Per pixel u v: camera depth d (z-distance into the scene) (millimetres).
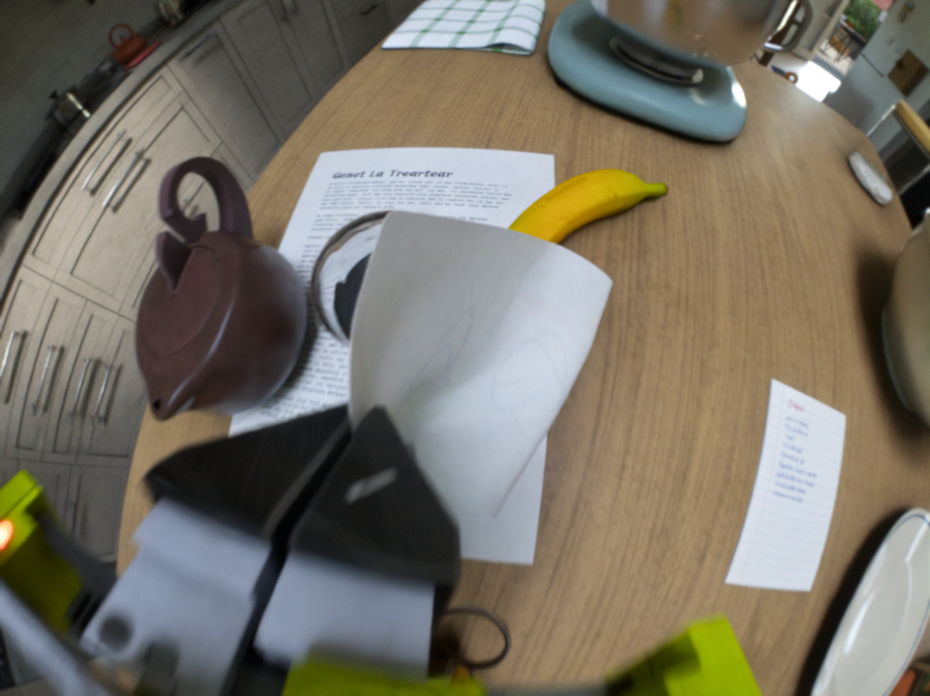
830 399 178
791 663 114
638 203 232
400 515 51
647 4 158
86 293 649
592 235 224
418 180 245
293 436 67
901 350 149
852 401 175
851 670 87
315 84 1352
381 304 79
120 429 862
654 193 218
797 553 146
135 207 754
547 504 175
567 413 190
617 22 195
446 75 293
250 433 62
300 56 1156
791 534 151
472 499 167
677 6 144
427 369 133
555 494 176
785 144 264
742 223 226
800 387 183
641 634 145
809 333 195
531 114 267
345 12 1238
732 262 215
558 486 178
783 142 265
